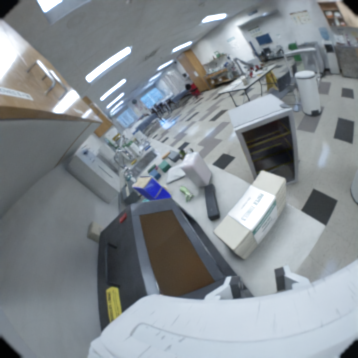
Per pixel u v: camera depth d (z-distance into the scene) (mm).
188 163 587
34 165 245
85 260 343
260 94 2941
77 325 135
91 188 718
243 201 347
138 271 233
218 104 4135
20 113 84
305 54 1612
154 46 2722
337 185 793
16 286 84
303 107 1545
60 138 317
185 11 1434
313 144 1228
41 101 139
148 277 219
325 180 921
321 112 1340
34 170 266
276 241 325
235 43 3510
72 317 146
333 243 583
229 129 2665
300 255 251
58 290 179
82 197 603
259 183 350
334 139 1016
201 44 4628
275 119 787
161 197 738
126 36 1462
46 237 268
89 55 1292
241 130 922
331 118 1161
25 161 178
